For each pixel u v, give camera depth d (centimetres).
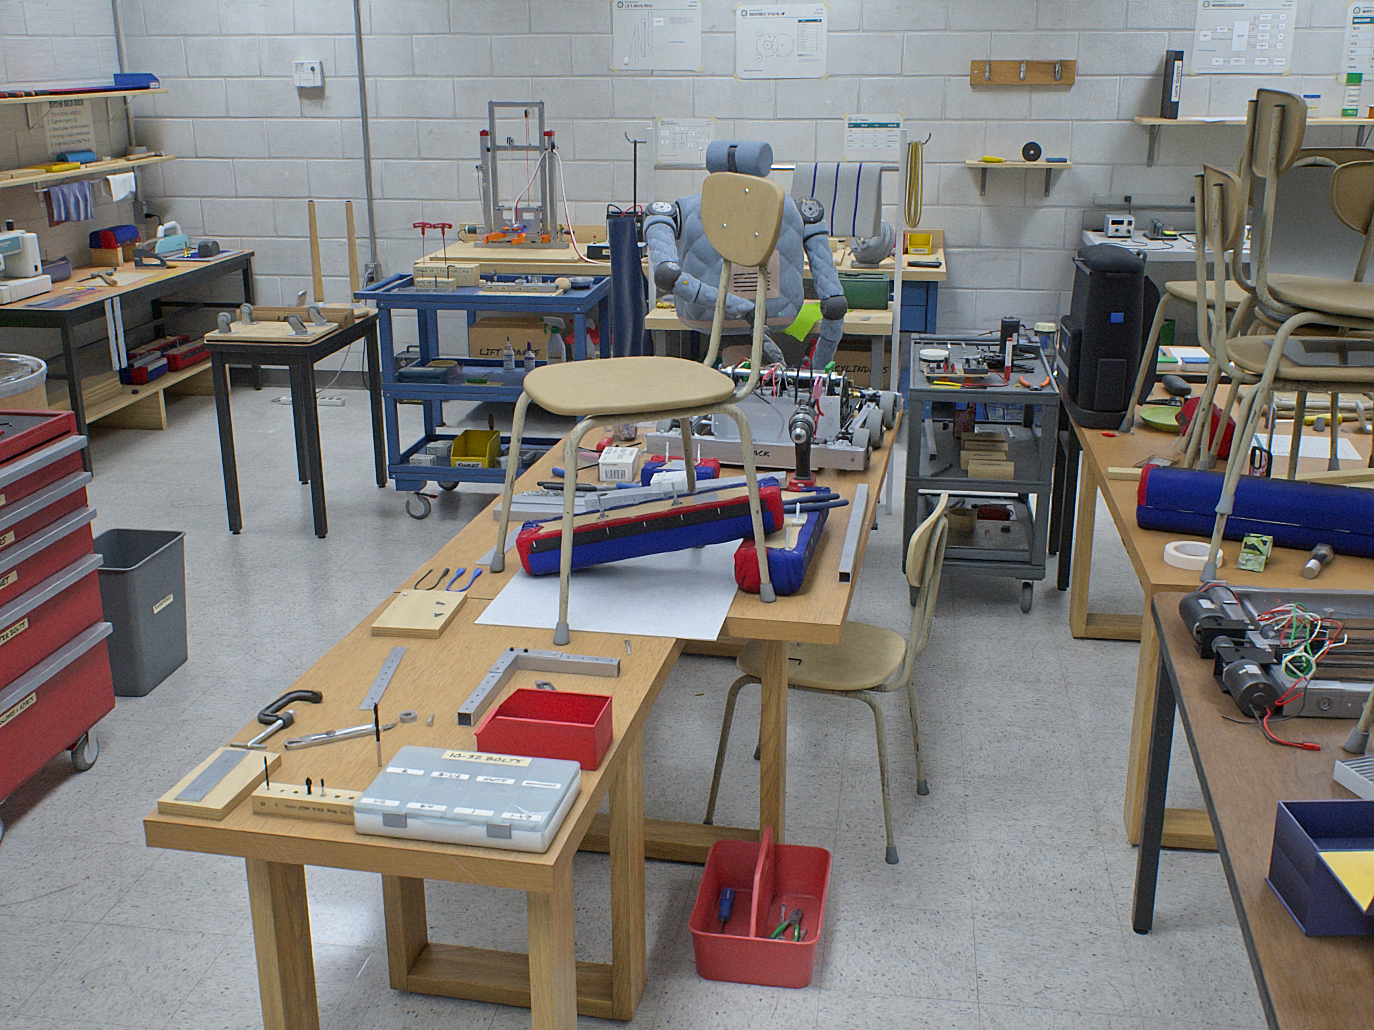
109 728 396.0
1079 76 677.3
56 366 694.5
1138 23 666.4
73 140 699.8
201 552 532.2
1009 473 456.0
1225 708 235.4
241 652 444.8
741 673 428.1
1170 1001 281.5
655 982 288.0
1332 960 171.1
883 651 337.4
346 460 648.0
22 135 660.2
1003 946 298.8
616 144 719.3
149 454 659.1
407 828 198.4
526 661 251.9
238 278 770.9
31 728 338.7
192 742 387.8
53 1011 280.4
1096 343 396.6
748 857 316.6
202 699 413.1
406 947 281.2
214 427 704.7
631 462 357.8
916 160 524.3
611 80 710.3
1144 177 686.4
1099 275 392.2
